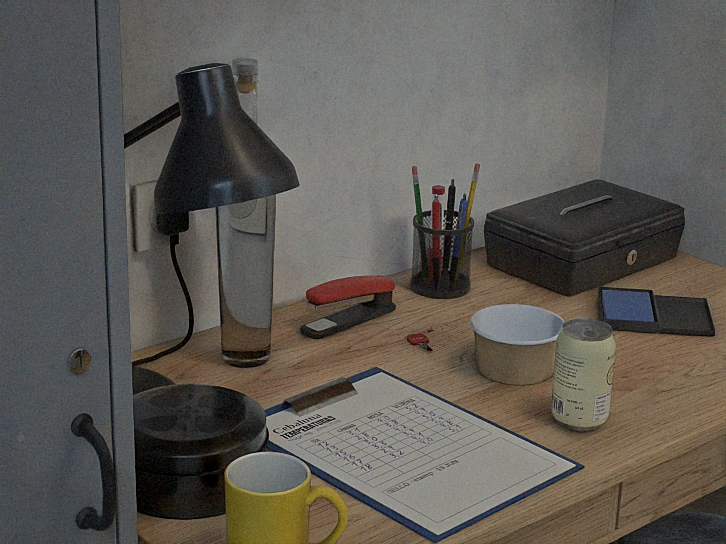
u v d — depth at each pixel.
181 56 1.791
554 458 1.635
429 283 2.041
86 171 1.213
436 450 1.645
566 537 1.673
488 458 1.631
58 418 1.268
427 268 2.035
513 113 2.194
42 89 1.165
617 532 1.740
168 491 1.500
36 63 1.155
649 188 2.295
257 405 1.584
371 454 1.633
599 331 1.683
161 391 1.599
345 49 1.952
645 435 1.698
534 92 2.210
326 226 2.023
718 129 2.172
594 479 1.608
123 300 1.275
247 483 1.446
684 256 2.214
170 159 1.395
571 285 2.050
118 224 1.249
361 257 2.082
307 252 2.015
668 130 2.242
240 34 1.837
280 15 1.867
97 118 1.205
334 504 1.400
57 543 1.307
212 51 1.817
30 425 1.252
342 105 1.977
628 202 2.177
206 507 1.511
